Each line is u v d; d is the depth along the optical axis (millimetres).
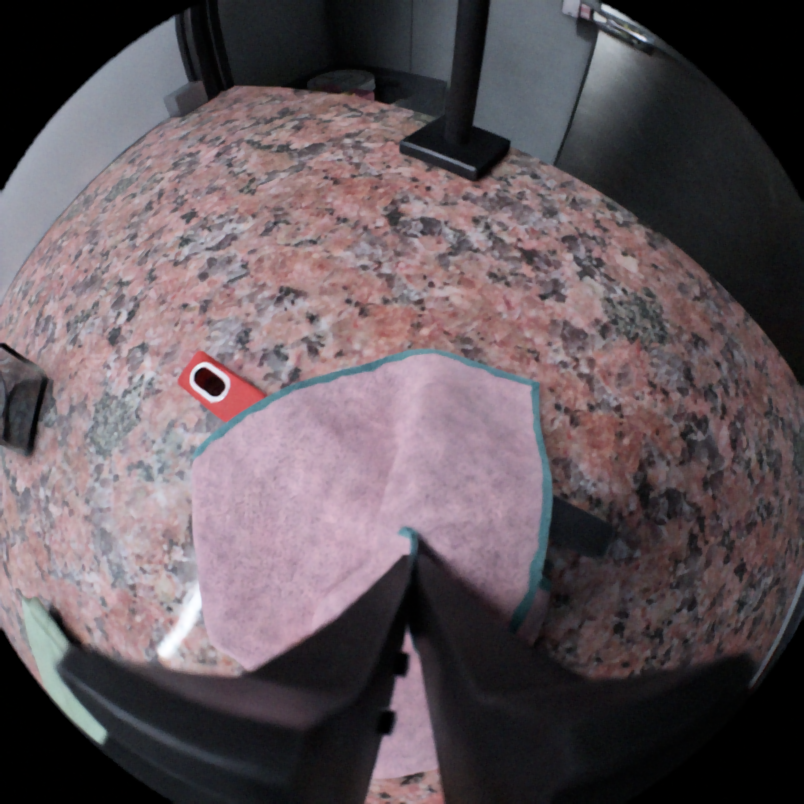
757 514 143
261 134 235
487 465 121
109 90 154
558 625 134
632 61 329
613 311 181
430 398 139
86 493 147
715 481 151
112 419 160
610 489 152
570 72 524
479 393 156
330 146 224
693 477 153
